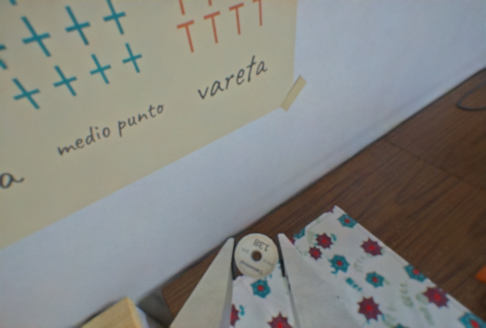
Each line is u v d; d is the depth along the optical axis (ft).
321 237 1.373
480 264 1.204
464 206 1.396
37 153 0.691
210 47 0.788
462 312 1.092
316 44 1.032
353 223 1.407
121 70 0.688
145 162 0.890
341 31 1.069
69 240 0.904
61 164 0.739
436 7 1.354
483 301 1.112
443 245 1.277
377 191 1.524
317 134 1.412
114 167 0.835
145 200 0.992
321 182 1.620
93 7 0.588
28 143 0.667
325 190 1.576
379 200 1.482
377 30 1.195
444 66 1.817
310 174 1.632
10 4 0.521
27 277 0.897
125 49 0.666
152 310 1.486
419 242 1.299
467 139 1.694
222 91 0.901
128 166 0.862
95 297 1.149
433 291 1.152
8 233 0.771
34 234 0.821
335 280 1.228
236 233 1.530
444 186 1.489
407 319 1.094
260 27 0.845
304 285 0.418
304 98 1.178
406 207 1.433
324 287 0.408
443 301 1.124
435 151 1.664
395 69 1.479
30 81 0.600
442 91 2.064
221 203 1.277
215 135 0.998
